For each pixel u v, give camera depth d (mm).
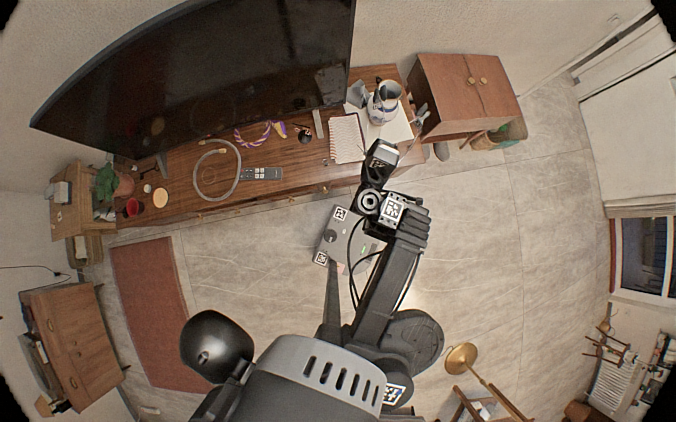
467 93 808
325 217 1375
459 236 1369
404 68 982
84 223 821
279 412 58
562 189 1390
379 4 574
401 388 275
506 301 1339
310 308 1341
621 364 739
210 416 52
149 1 341
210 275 1351
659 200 660
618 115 989
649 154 730
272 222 1373
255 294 1345
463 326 1331
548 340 1310
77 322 906
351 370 74
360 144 835
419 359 343
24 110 324
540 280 1346
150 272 1344
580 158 1409
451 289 1348
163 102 507
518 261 1357
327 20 397
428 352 343
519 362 1302
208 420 52
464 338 1325
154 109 519
